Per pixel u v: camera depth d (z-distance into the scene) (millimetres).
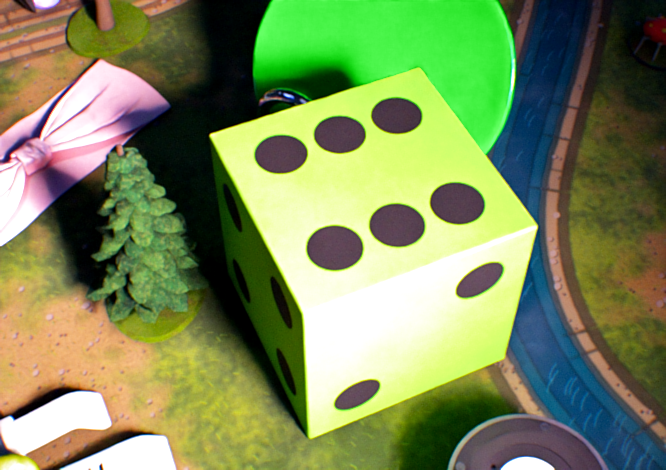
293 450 671
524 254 615
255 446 673
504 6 949
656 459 668
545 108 867
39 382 703
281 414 688
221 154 631
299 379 633
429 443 675
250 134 641
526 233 597
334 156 630
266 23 786
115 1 947
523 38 922
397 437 677
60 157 829
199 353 717
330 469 663
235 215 648
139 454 650
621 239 780
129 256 674
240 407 691
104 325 731
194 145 840
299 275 574
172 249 684
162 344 722
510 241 596
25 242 778
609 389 700
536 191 810
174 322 729
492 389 700
